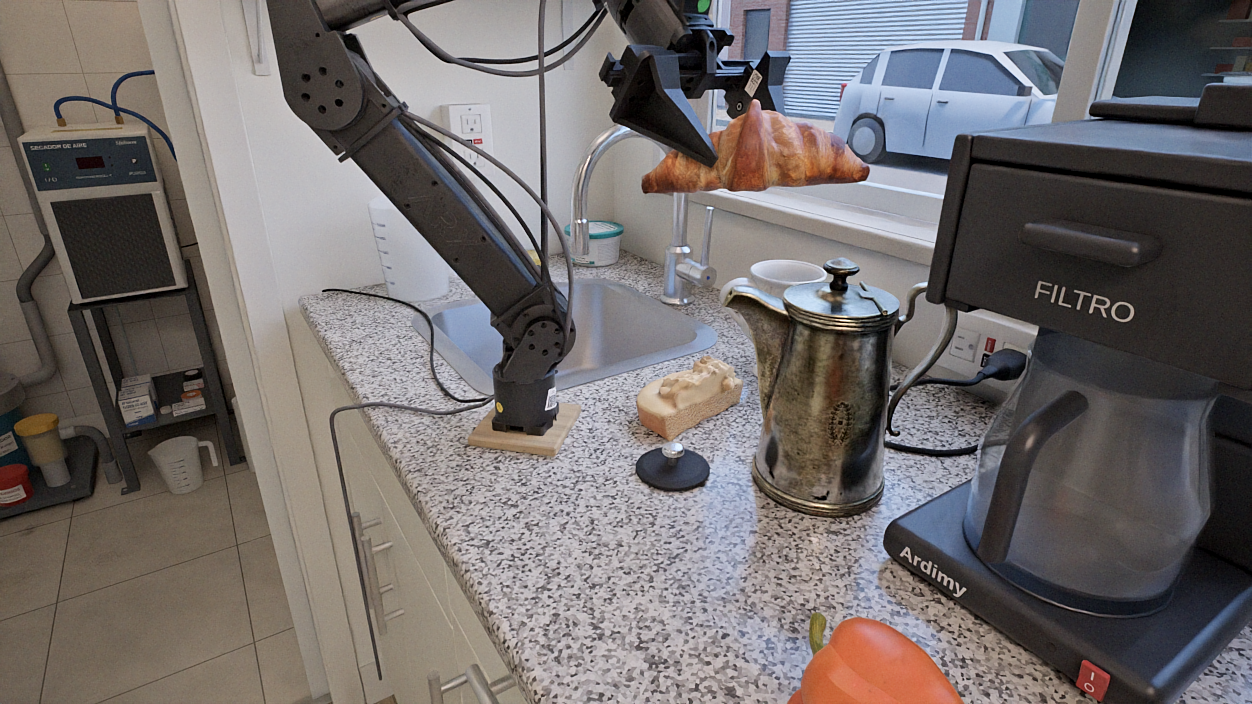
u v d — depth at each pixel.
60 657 1.530
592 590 0.483
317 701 1.422
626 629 0.450
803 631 0.448
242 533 1.924
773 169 0.460
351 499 1.249
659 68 0.459
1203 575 0.446
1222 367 0.308
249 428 1.171
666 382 0.700
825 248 0.913
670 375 0.734
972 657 0.428
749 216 0.996
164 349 2.419
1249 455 0.432
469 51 1.097
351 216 1.084
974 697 0.402
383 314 0.995
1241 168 0.289
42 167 1.750
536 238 1.274
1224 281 0.301
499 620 0.458
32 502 1.986
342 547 1.272
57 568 1.794
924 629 0.449
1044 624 0.412
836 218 0.888
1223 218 0.297
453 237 0.578
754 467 0.603
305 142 1.014
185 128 0.982
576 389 0.771
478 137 1.107
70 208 1.794
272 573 1.775
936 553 0.470
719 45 0.524
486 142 1.117
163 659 1.524
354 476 1.136
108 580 1.753
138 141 1.838
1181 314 0.317
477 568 0.504
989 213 0.383
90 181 1.812
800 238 0.947
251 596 1.700
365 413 0.732
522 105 1.174
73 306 1.906
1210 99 0.398
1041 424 0.369
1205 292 0.308
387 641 1.244
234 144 0.956
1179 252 0.313
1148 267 0.324
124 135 1.820
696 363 0.722
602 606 0.469
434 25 1.056
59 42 2.006
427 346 0.886
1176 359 0.323
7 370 2.198
